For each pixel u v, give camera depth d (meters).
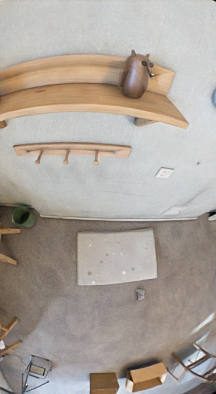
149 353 0.681
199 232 1.442
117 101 0.203
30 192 0.868
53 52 0.169
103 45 0.162
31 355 0.549
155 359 0.605
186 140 0.426
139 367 0.529
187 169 0.596
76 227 1.385
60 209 1.179
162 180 0.709
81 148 0.487
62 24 0.094
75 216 1.369
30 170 0.632
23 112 0.188
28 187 0.801
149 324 0.914
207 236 1.419
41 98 0.202
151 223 1.465
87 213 1.266
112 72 0.224
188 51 0.127
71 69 0.213
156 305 1.030
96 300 1.053
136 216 1.350
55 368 0.491
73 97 0.202
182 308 0.984
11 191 1.069
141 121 0.321
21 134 0.414
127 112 0.202
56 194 0.894
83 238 1.327
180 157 0.521
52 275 1.133
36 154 0.504
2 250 1.166
